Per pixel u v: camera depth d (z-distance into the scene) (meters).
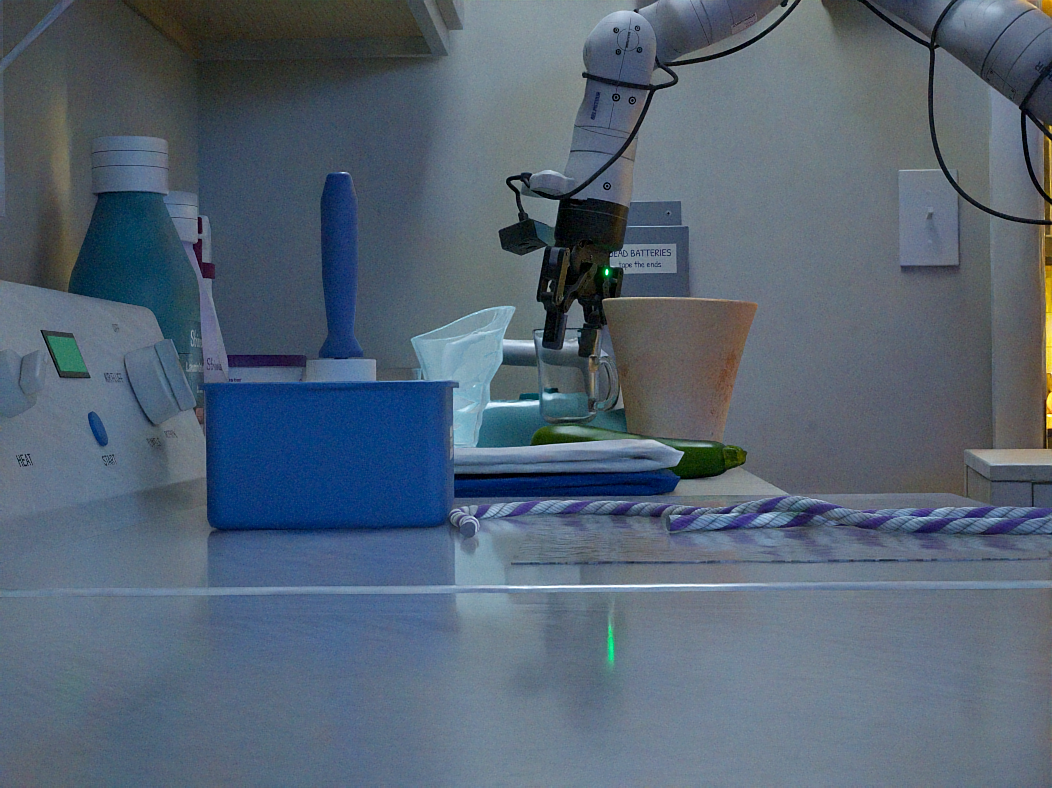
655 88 2.096
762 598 0.732
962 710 0.447
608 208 2.085
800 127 2.371
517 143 2.384
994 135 2.347
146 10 2.093
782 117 2.372
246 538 1.075
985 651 0.547
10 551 0.953
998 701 0.460
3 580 0.842
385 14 2.218
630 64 2.079
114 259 1.551
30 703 0.474
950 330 2.364
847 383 2.369
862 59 2.368
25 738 0.426
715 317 1.966
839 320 2.369
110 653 0.566
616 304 1.998
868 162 2.368
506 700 0.470
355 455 1.143
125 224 1.564
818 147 2.370
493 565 0.887
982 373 2.362
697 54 2.376
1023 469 1.806
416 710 0.457
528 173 2.105
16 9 1.656
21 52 1.539
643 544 0.984
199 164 2.399
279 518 1.142
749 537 1.022
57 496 1.045
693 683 0.494
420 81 2.389
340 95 2.392
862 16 2.368
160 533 1.123
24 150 1.674
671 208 2.374
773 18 2.372
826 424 2.370
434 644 0.578
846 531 1.057
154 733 0.430
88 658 0.555
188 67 2.348
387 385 1.139
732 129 2.374
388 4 2.161
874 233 2.367
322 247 1.403
